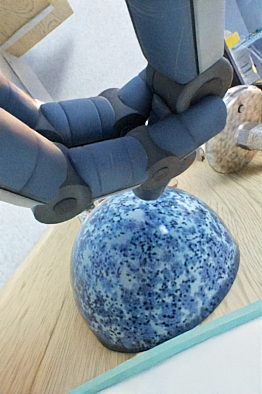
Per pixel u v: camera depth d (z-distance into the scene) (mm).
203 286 144
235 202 232
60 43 710
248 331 81
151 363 93
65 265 286
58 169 67
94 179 76
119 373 96
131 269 143
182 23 62
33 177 62
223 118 86
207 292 145
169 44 67
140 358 96
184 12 60
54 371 183
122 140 85
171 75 76
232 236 178
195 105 85
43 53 719
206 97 85
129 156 82
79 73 728
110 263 148
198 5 60
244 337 80
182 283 141
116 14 688
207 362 79
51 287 246
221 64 79
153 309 140
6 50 603
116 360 158
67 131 88
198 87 81
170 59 71
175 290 140
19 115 76
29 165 59
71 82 735
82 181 74
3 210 296
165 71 75
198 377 76
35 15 549
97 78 729
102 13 688
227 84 87
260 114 263
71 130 89
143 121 102
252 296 142
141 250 145
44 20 587
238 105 241
